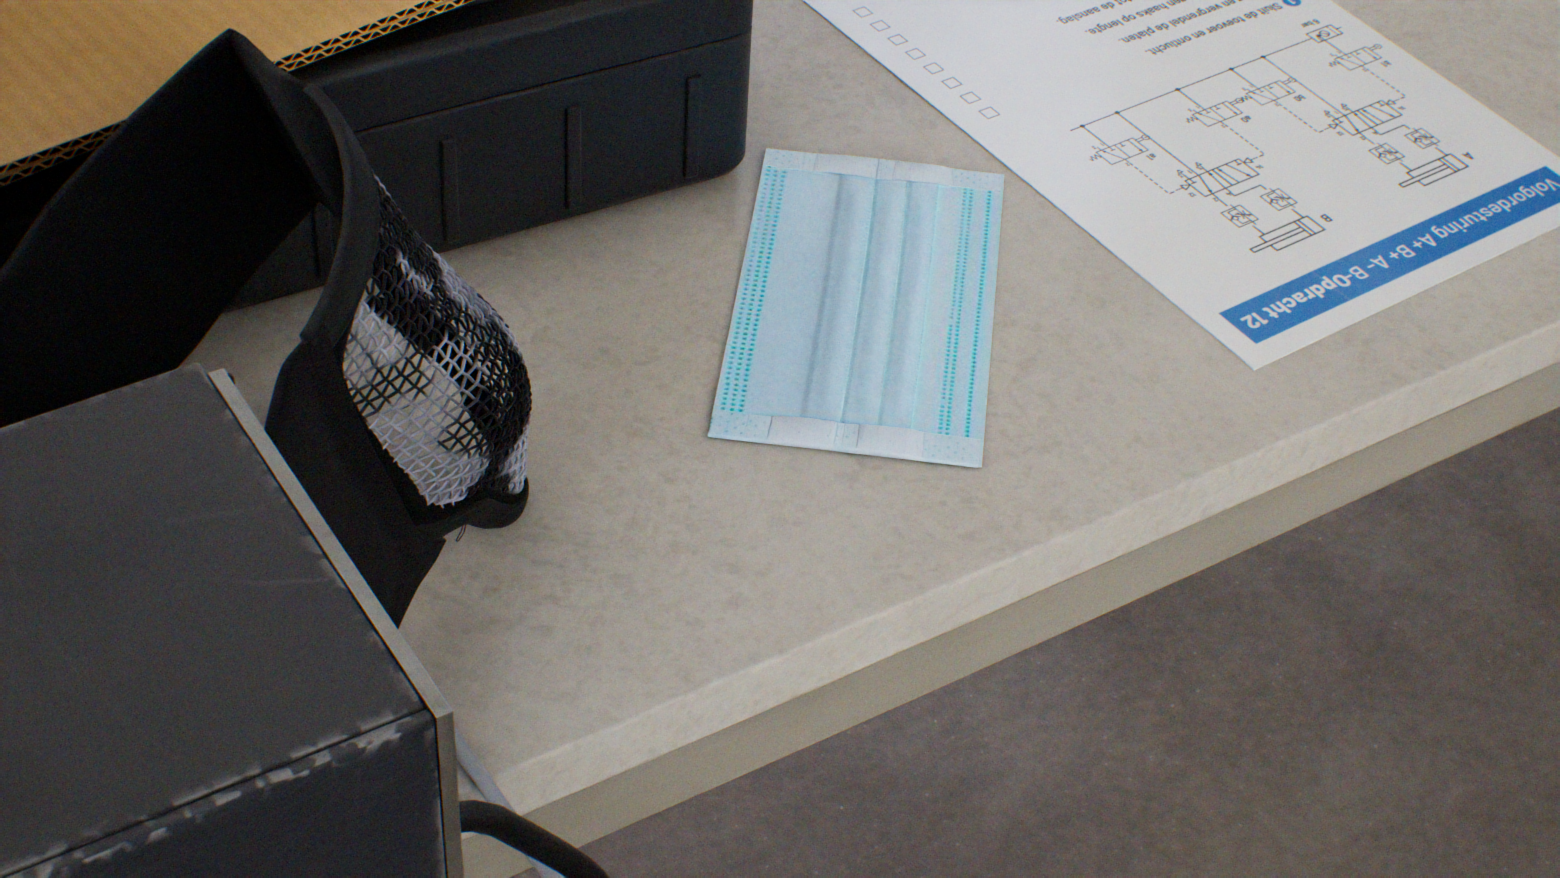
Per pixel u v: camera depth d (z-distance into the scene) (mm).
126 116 800
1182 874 1674
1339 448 910
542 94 904
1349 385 910
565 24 889
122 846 370
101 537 418
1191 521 884
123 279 787
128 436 437
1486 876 1684
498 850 784
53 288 762
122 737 385
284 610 407
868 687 843
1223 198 991
